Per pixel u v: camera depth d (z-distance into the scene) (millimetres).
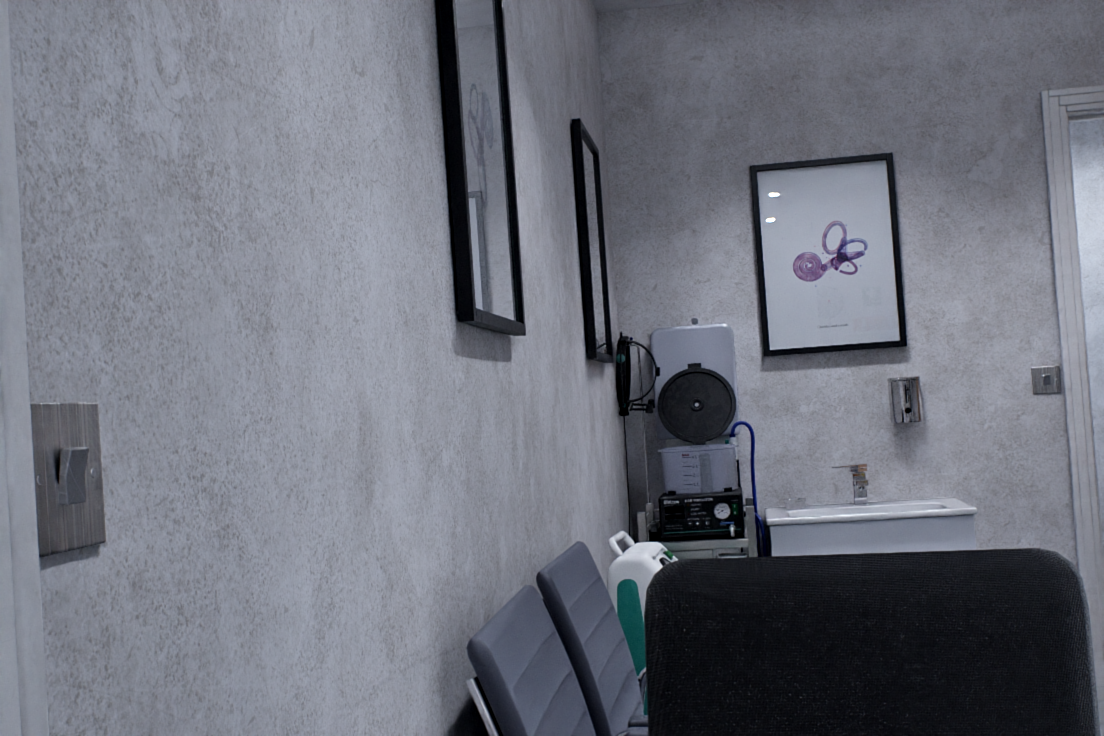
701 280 4357
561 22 3399
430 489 1646
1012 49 4230
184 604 917
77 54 821
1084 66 4197
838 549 3902
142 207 896
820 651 1309
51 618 743
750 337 4331
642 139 4394
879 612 1298
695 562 1389
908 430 4253
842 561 1340
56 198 782
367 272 1434
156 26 940
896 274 4241
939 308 4247
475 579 1871
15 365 688
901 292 4237
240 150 1085
